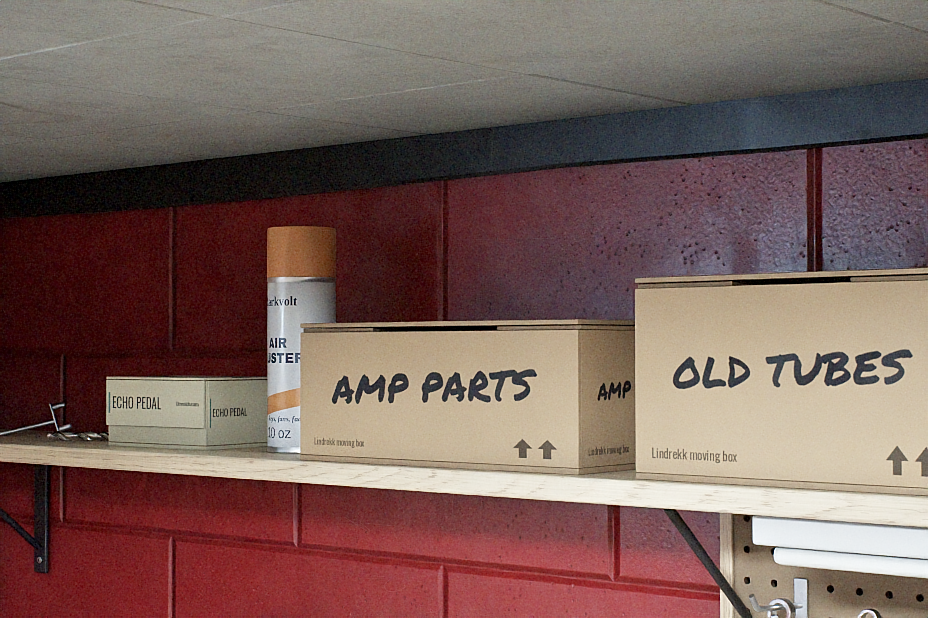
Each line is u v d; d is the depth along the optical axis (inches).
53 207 82.04
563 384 53.05
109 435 69.40
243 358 73.49
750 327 48.49
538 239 63.04
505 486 53.49
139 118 61.58
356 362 58.49
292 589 71.29
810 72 51.74
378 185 68.07
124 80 52.84
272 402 64.44
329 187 69.79
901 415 45.43
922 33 45.42
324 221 70.38
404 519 67.21
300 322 64.02
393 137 67.28
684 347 49.93
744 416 48.57
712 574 54.11
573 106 58.74
